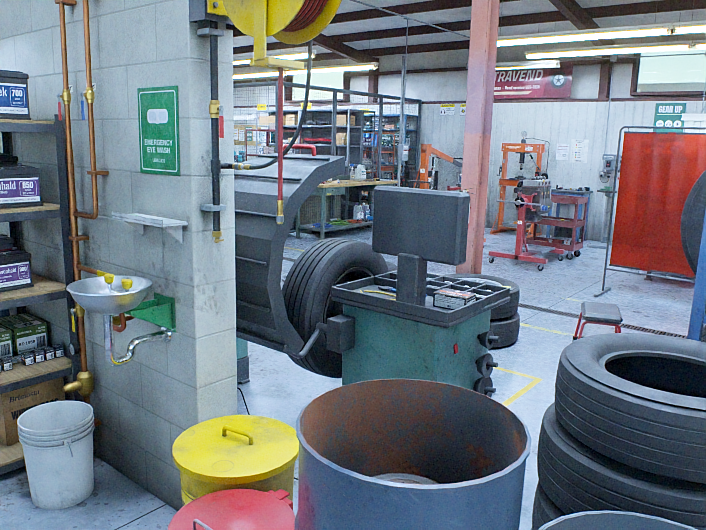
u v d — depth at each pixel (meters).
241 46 13.594
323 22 1.871
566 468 1.728
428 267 7.723
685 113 9.189
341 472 1.280
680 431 1.485
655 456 1.524
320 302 2.731
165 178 2.238
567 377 1.761
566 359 1.833
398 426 1.817
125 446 2.738
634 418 1.546
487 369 2.713
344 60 13.395
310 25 1.906
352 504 1.287
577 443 1.745
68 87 2.519
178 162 2.167
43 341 3.025
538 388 3.941
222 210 2.192
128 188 2.408
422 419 1.806
